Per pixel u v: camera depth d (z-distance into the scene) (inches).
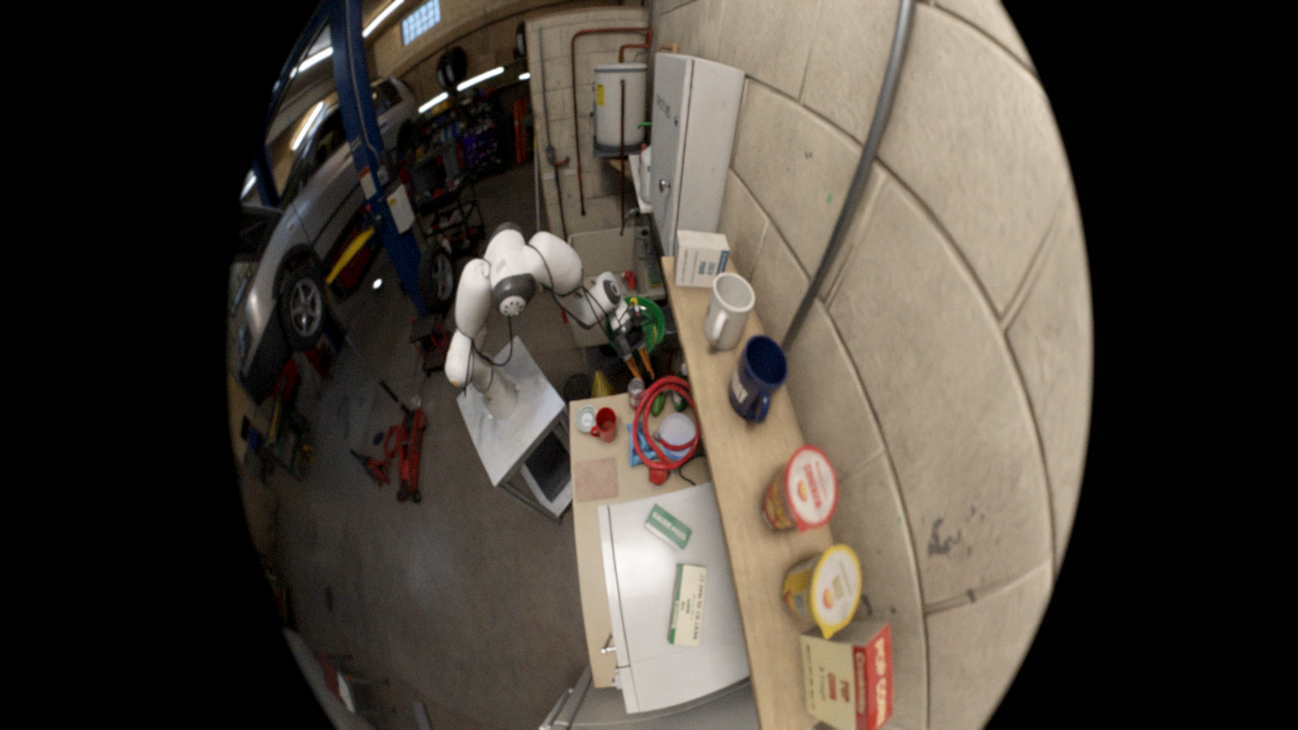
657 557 21.71
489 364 30.60
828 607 7.65
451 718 20.24
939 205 5.05
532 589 50.28
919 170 5.62
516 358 42.45
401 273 70.80
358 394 63.24
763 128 16.61
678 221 27.00
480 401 37.44
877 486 9.62
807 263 14.87
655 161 31.67
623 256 74.12
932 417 6.45
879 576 8.29
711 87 17.64
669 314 49.40
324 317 32.87
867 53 5.85
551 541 57.78
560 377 82.94
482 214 136.08
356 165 32.54
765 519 13.48
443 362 76.26
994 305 3.05
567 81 53.22
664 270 24.17
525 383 40.23
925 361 6.90
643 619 18.57
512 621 44.43
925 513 6.18
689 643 16.36
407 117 66.63
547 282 25.00
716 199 25.86
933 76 3.00
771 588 11.55
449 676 28.53
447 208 145.22
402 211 57.95
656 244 66.62
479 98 127.56
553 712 16.36
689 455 34.56
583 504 32.94
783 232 16.94
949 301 5.37
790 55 11.19
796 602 9.37
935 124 3.96
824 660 7.25
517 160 173.52
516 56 123.05
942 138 3.87
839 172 10.59
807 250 14.68
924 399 6.96
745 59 16.13
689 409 41.75
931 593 4.51
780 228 17.22
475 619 41.47
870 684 4.02
